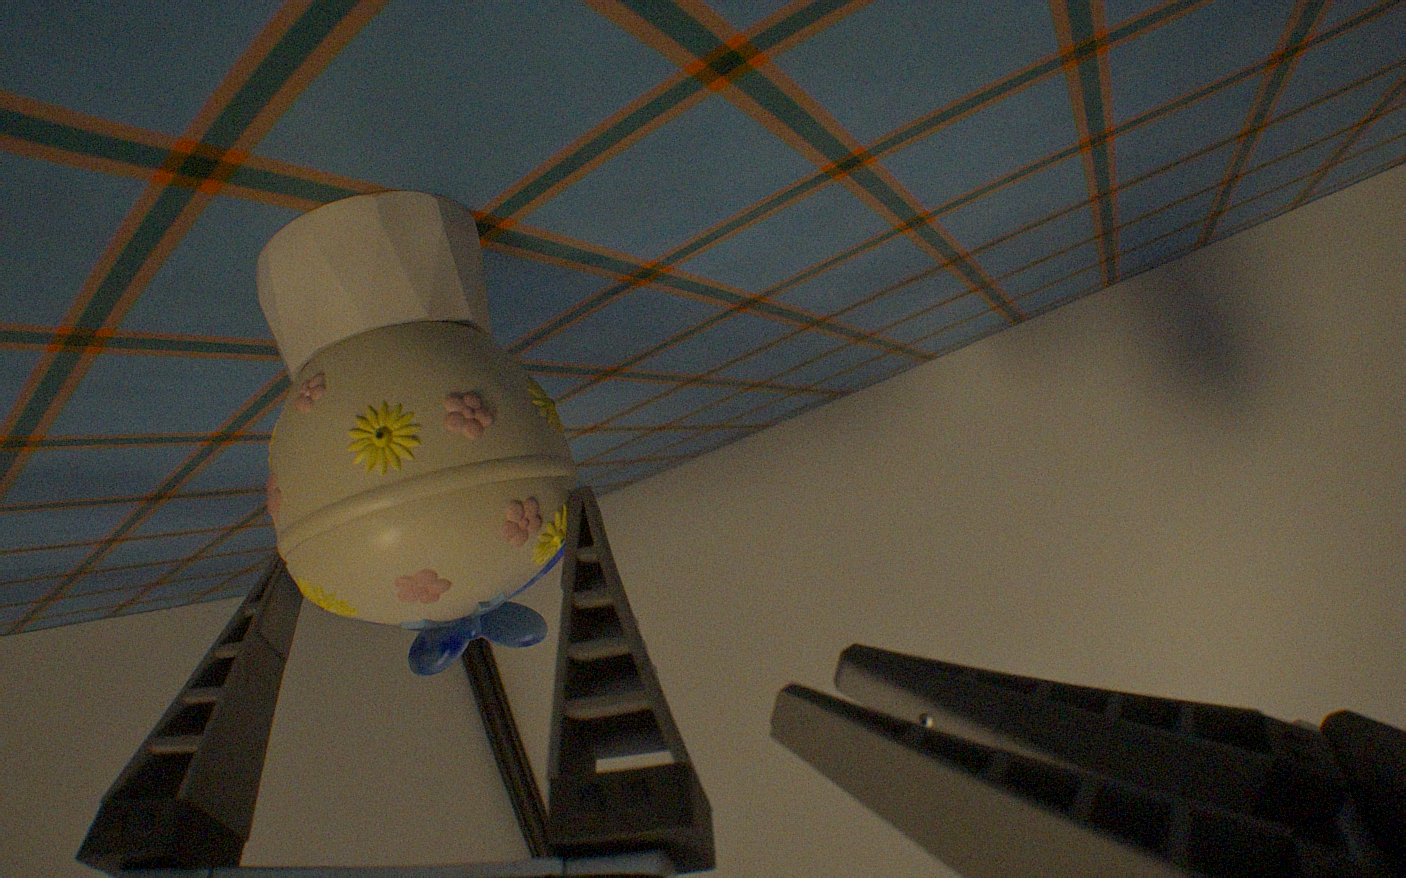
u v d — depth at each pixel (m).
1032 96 0.233
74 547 0.365
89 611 0.554
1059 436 0.636
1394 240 0.488
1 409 0.198
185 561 0.498
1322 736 0.113
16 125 0.110
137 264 0.163
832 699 0.121
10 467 0.239
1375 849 0.091
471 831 0.869
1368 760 0.105
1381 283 0.494
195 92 0.121
